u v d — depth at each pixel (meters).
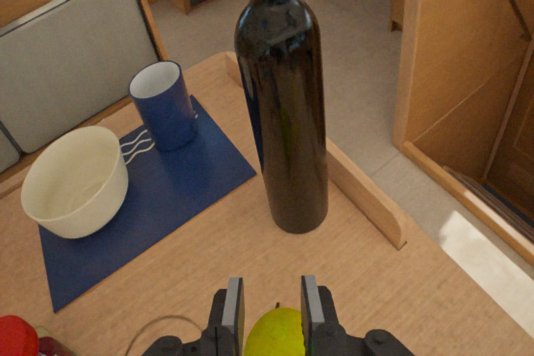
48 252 0.449
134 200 0.482
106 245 0.442
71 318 0.390
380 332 0.128
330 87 1.776
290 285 0.378
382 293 0.355
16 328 0.288
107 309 0.391
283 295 0.373
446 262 0.361
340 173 0.428
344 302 0.357
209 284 0.394
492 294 1.034
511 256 1.095
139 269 0.419
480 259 1.112
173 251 0.428
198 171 0.495
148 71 0.515
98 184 0.505
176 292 0.393
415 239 0.385
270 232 0.423
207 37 2.288
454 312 0.328
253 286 0.384
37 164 0.460
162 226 0.447
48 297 0.412
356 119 1.611
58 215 0.468
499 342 0.302
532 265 1.053
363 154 1.479
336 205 0.431
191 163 0.507
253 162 0.496
